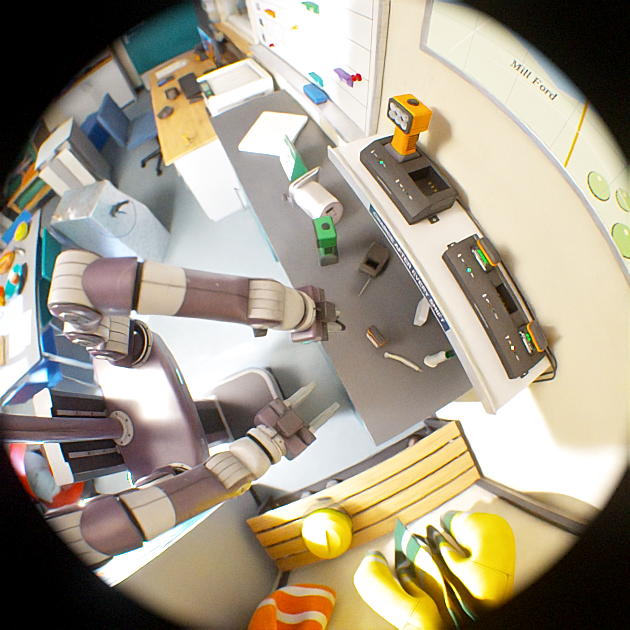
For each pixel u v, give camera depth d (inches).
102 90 86.64
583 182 11.10
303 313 19.28
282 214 41.03
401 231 23.85
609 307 12.94
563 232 14.95
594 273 13.48
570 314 17.17
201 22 85.93
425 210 22.37
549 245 16.83
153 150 93.69
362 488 47.39
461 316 21.86
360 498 46.89
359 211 40.62
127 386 25.83
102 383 25.98
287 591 29.20
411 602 15.71
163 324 75.11
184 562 25.76
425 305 34.02
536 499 29.04
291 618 22.98
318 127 45.56
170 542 27.20
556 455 23.15
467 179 22.16
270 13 28.92
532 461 28.63
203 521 36.50
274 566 45.19
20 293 49.15
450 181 24.54
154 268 13.17
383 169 23.62
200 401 52.23
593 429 16.72
